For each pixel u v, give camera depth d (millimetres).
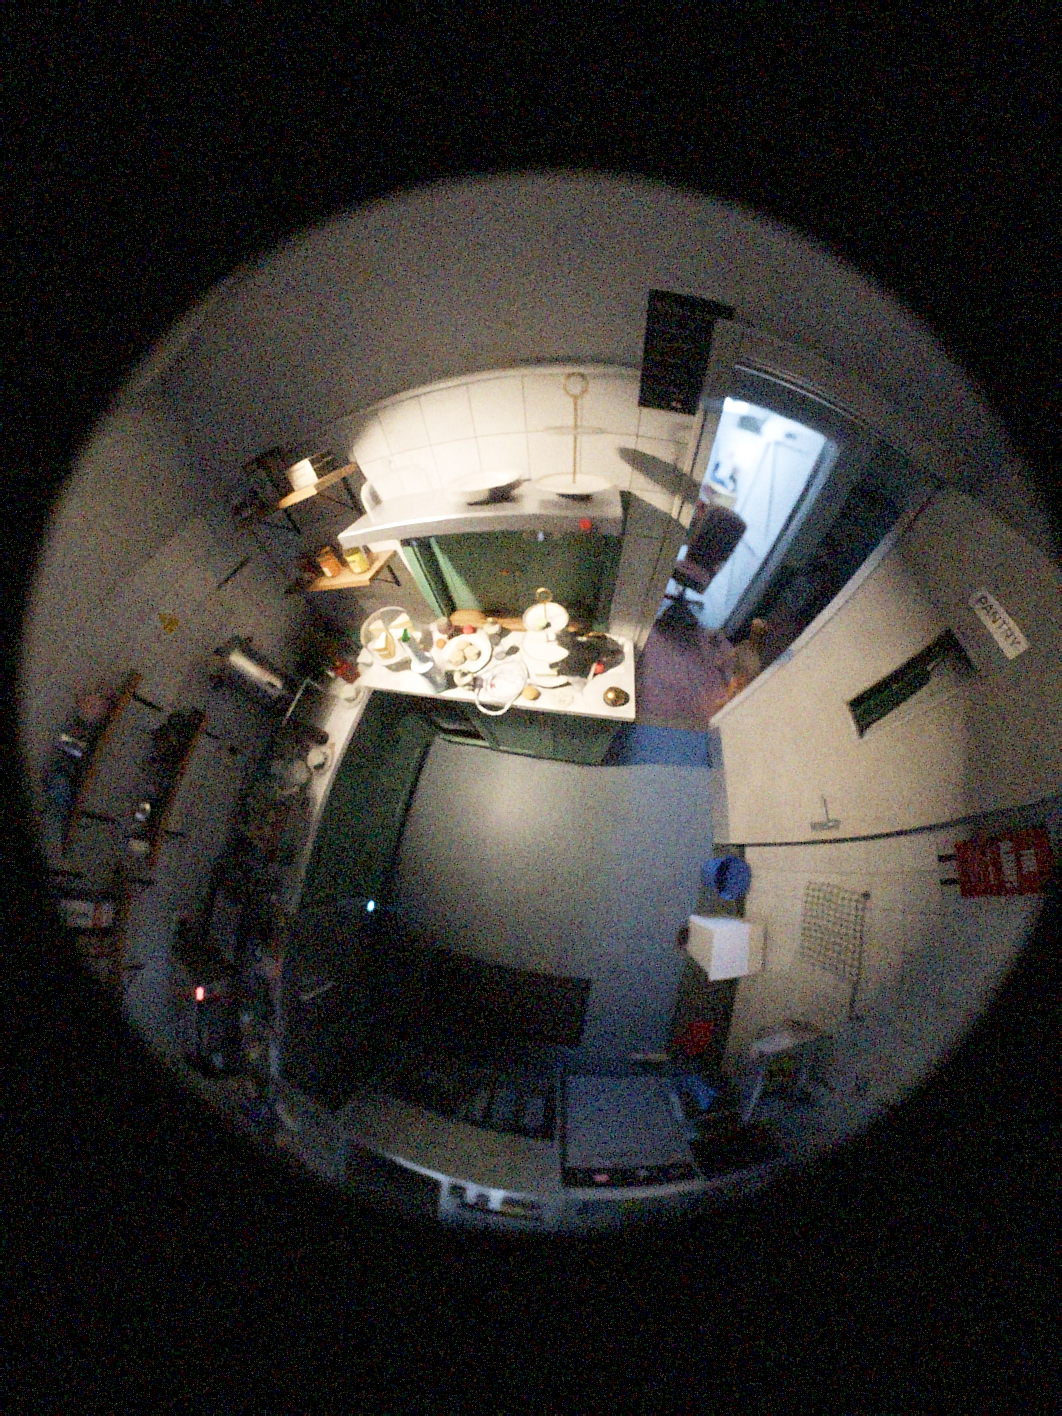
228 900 506
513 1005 1045
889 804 443
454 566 1029
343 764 1076
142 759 350
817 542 1326
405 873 1483
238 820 734
